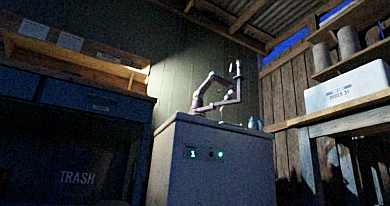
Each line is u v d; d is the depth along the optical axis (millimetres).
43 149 1245
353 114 928
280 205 1808
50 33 1408
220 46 2258
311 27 1862
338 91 1045
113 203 1072
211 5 2054
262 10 2088
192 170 1036
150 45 1813
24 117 1002
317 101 1139
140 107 1021
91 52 1513
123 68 1464
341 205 1349
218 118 1980
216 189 1075
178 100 1810
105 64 1427
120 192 1391
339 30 1359
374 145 1291
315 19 1842
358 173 1264
